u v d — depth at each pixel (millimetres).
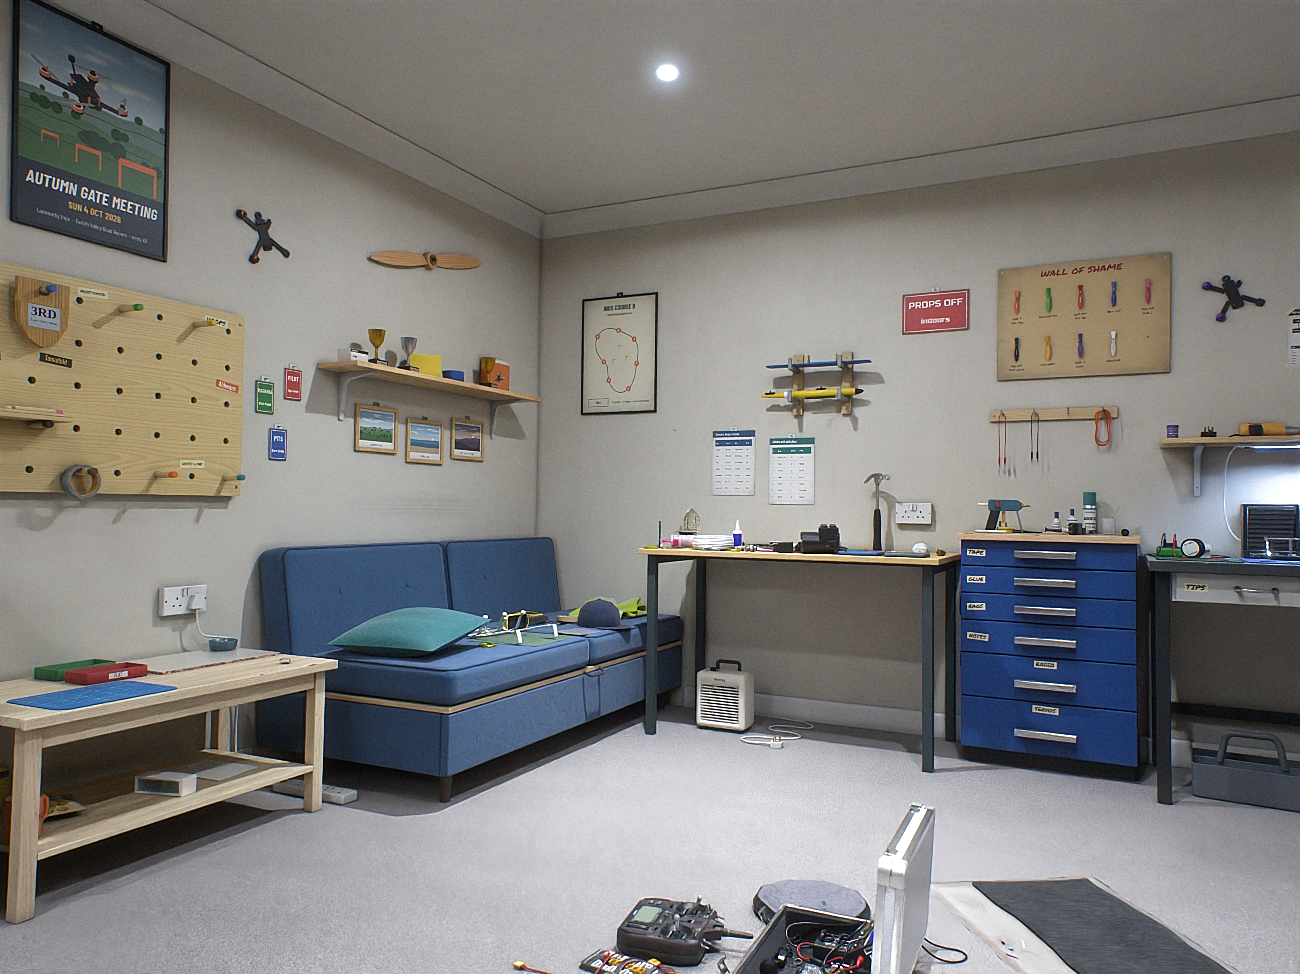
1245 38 2927
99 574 2736
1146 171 3591
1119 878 2401
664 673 4190
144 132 2860
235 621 3148
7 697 2289
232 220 3141
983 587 3445
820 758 3489
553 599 4595
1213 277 3483
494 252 4448
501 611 4202
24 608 2554
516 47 3007
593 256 4662
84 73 2701
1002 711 3405
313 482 3448
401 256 3846
